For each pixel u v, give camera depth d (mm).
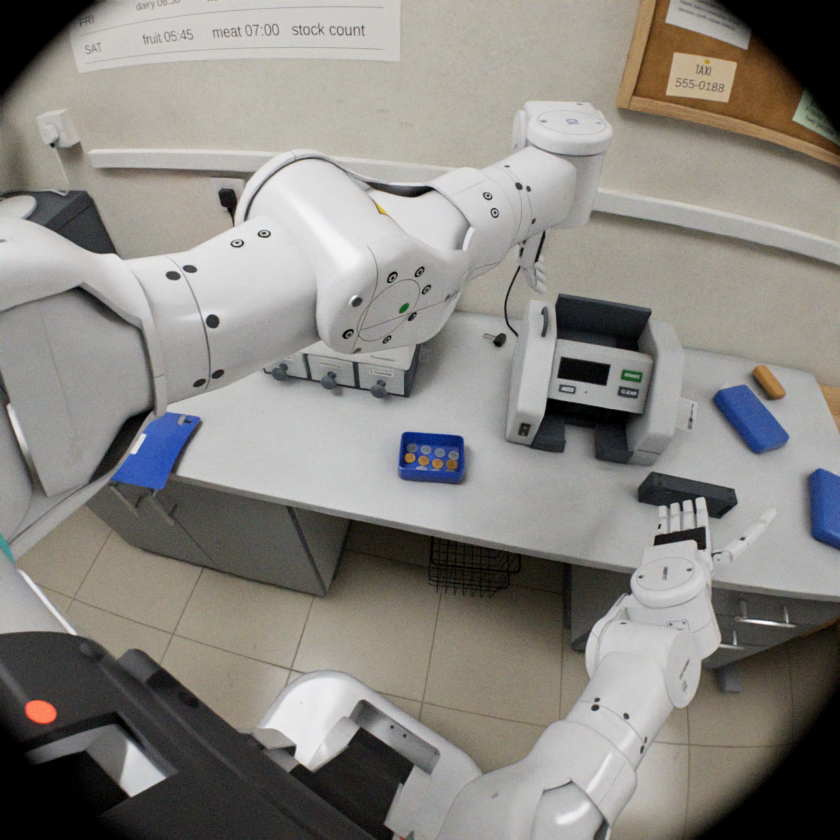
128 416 234
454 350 1041
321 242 262
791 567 714
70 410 199
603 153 399
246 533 1043
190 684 1235
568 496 805
